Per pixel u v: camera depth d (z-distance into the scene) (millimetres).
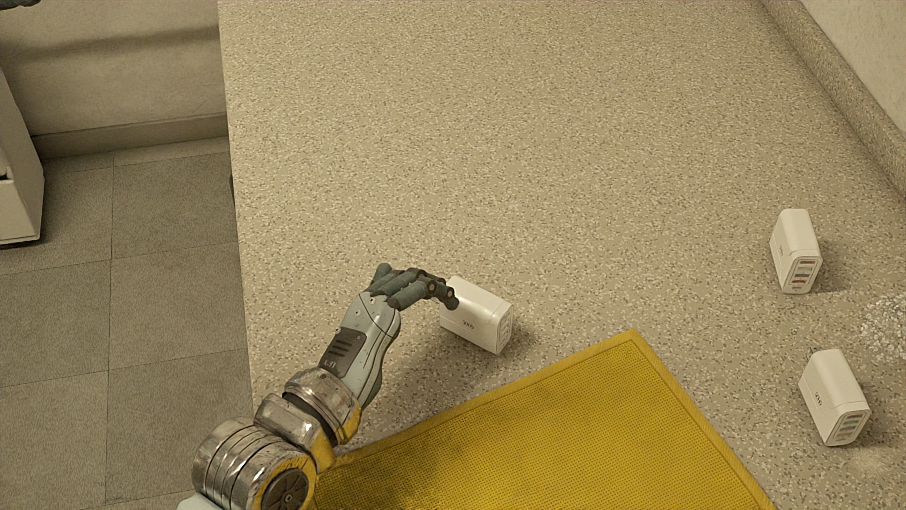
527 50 1195
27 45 2145
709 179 1048
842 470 819
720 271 963
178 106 2348
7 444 1851
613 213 1014
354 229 996
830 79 1132
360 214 1010
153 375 1957
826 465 822
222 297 2090
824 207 1022
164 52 2230
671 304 935
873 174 1056
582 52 1193
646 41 1209
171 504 1773
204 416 1895
